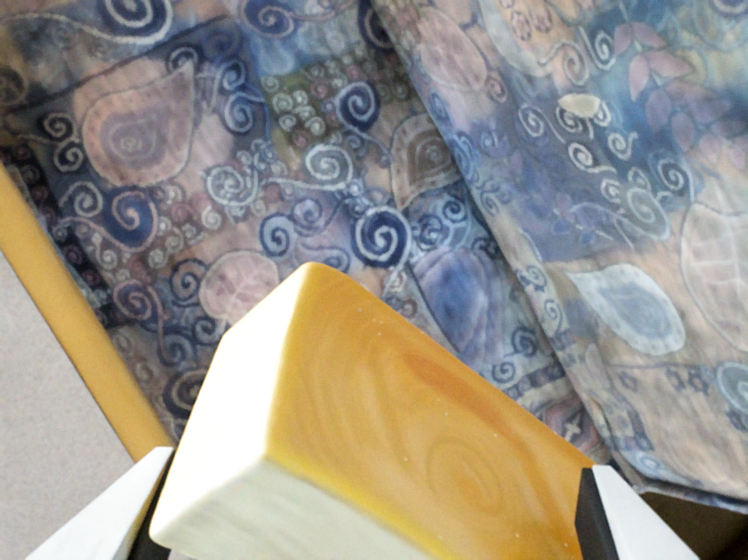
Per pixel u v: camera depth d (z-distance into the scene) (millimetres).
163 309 761
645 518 159
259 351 165
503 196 812
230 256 779
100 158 739
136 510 156
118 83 747
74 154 733
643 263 722
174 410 768
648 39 592
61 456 472
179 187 759
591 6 612
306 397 155
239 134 777
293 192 797
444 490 164
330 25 811
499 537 166
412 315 842
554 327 865
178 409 769
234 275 783
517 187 789
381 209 828
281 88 791
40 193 726
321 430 152
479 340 864
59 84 733
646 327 761
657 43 589
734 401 716
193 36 768
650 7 579
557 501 186
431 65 789
